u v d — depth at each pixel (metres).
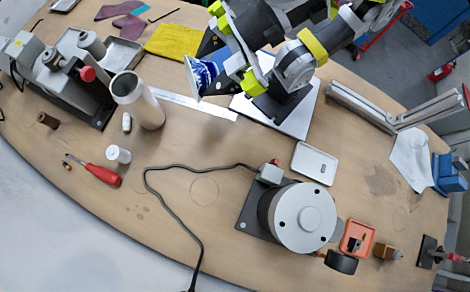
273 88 0.427
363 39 1.481
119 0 0.532
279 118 0.446
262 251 0.388
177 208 0.393
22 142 0.374
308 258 0.393
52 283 0.134
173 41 0.493
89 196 0.373
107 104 0.395
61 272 0.160
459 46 2.792
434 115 0.335
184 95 0.459
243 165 0.392
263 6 0.175
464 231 1.012
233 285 0.375
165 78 0.465
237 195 0.414
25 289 0.098
